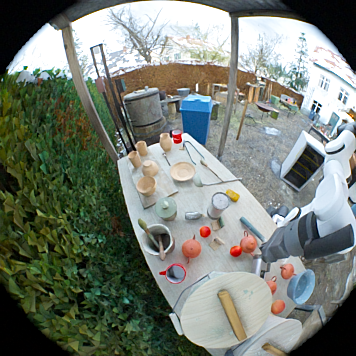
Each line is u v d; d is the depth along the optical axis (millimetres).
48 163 254
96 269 305
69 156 445
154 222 567
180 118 2995
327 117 2993
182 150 898
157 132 1749
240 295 171
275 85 4504
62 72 305
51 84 245
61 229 248
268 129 2577
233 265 401
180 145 941
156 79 2745
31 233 103
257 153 1932
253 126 2640
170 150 909
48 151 272
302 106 4866
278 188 1422
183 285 370
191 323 137
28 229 109
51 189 248
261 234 437
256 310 126
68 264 191
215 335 99
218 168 758
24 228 94
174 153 882
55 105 308
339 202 51
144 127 1606
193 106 1570
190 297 189
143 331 192
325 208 73
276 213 951
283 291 236
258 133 2406
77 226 324
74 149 551
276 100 4687
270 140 2220
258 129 2542
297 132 2649
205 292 194
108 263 413
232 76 774
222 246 465
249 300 154
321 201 90
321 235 76
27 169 165
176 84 3183
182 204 620
